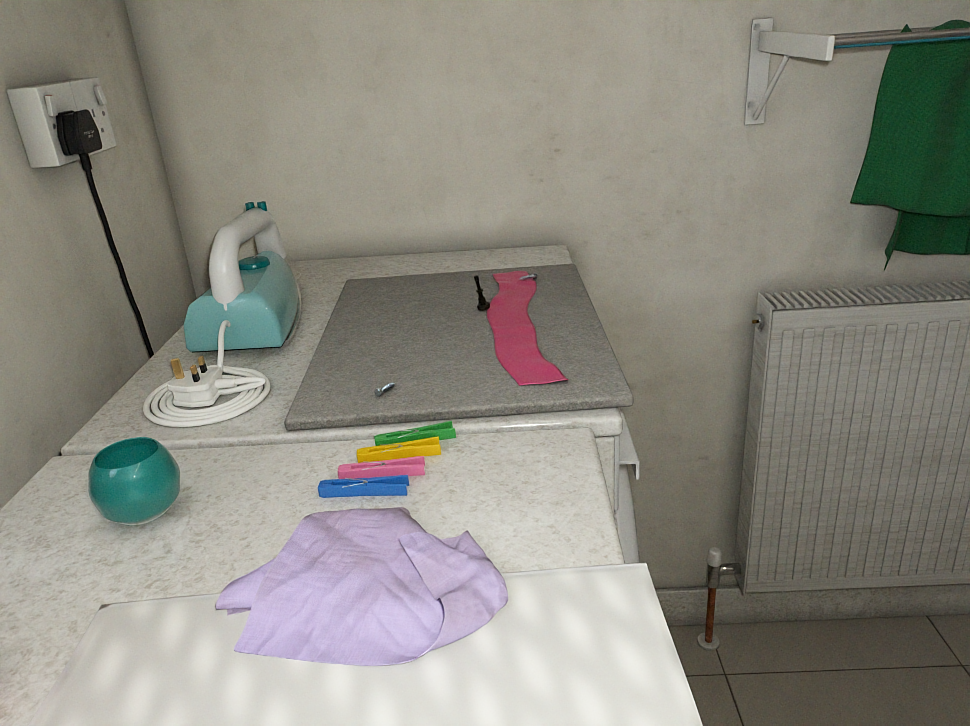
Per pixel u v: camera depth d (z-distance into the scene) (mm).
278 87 1171
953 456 1332
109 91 1064
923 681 1442
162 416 771
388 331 921
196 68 1161
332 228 1263
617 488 771
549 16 1127
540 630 477
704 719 1396
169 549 580
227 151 1212
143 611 518
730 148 1205
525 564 537
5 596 544
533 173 1223
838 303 1218
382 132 1198
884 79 1082
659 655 453
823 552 1422
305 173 1226
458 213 1251
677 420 1411
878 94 1094
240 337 901
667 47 1144
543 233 1264
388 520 567
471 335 892
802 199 1238
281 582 512
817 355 1253
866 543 1412
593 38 1139
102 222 943
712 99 1174
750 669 1492
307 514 610
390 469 647
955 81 1065
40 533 611
